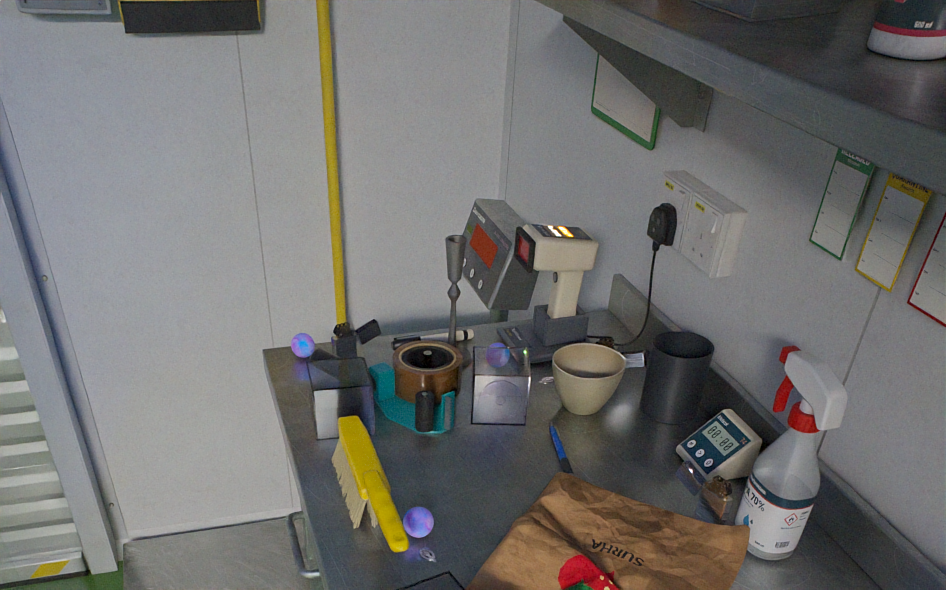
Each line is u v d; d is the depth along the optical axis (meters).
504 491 1.061
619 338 1.368
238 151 1.767
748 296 1.137
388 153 1.846
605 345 1.242
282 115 1.745
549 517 0.989
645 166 1.332
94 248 1.816
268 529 2.297
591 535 0.987
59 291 1.854
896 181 0.860
